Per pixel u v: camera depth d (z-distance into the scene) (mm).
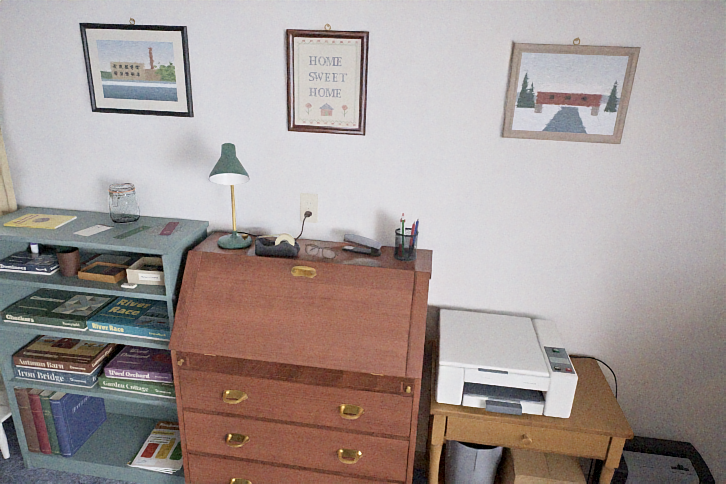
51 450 2136
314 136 1830
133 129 1925
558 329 1940
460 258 1903
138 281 1848
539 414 1590
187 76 1806
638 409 2003
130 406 2368
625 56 1586
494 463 1820
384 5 1650
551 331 1783
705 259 1769
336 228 1937
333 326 1651
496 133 1732
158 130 1911
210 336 1684
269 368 1672
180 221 1973
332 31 1684
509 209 1813
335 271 1701
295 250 1771
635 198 1736
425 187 1832
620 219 1767
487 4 1605
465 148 1765
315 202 1909
